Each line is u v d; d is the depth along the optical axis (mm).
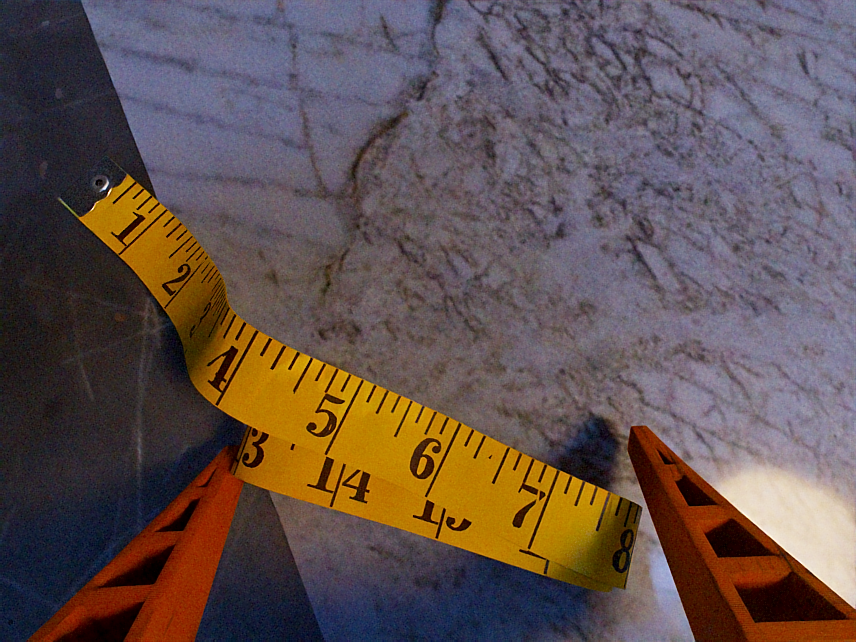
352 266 164
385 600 146
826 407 158
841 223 169
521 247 166
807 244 167
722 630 99
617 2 183
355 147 171
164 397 157
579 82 177
